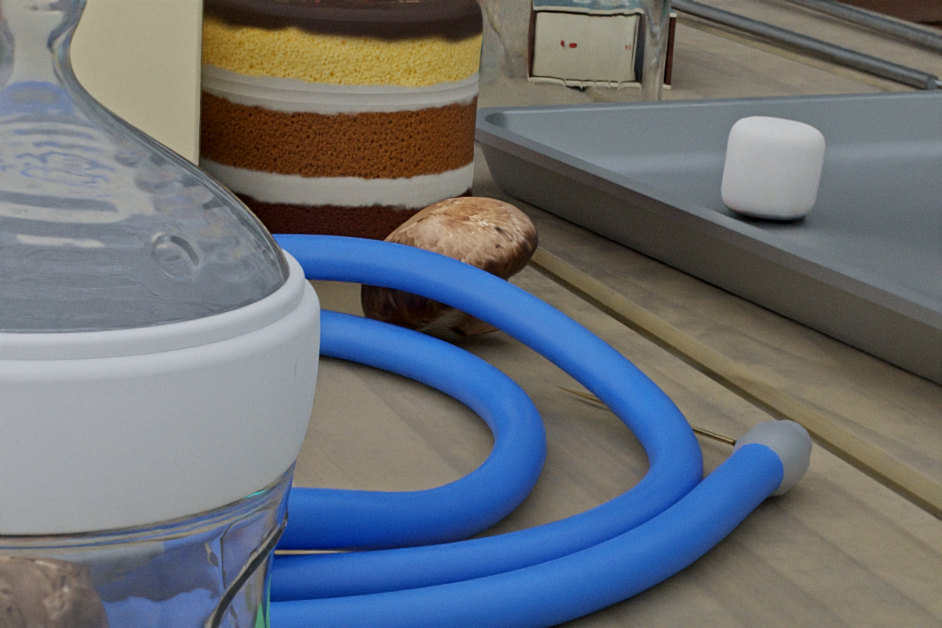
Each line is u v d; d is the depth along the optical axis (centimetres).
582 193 68.3
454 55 62.3
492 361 55.4
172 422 23.6
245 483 24.8
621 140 77.6
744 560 43.3
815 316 58.7
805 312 59.1
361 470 47.1
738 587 41.9
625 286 63.4
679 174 77.7
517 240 55.1
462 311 55.6
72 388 23.0
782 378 55.4
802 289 58.8
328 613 36.9
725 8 124.9
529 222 56.3
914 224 72.0
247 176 62.0
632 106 77.9
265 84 61.1
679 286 63.7
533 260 67.0
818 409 53.0
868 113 82.5
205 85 62.5
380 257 53.6
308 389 25.7
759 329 59.7
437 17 61.6
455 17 62.1
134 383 23.3
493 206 56.2
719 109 79.5
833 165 80.8
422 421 50.5
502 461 44.5
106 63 54.4
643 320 60.6
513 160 71.9
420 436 49.5
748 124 70.5
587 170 66.6
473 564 39.7
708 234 61.0
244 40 61.1
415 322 54.9
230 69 61.6
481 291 52.6
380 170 61.8
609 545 40.3
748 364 56.4
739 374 55.9
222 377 24.0
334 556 39.1
